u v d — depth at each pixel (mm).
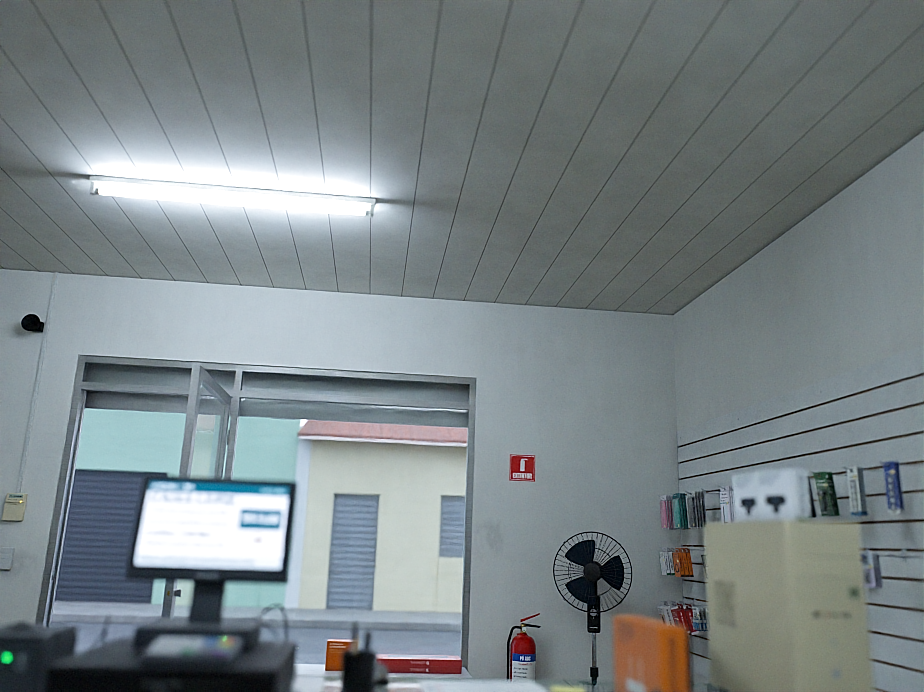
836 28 2248
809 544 1669
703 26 2260
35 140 3064
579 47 2375
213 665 1440
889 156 2950
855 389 3042
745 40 2315
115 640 1727
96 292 4644
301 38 2379
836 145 2888
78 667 1381
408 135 2926
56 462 4382
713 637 1957
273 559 1755
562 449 4744
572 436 4771
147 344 4604
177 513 1771
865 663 1624
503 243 3944
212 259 4323
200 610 1717
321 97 2694
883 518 2828
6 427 4396
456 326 4857
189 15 2292
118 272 4597
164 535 1747
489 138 2927
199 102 2753
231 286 4750
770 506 1885
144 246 4163
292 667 1727
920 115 2673
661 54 2394
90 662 1424
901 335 2819
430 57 2450
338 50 2431
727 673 1875
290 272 4490
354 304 4814
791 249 3622
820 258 3376
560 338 4919
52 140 3060
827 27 2245
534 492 4659
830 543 1677
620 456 4776
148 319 4641
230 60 2502
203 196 3519
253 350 4669
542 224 3693
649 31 2290
